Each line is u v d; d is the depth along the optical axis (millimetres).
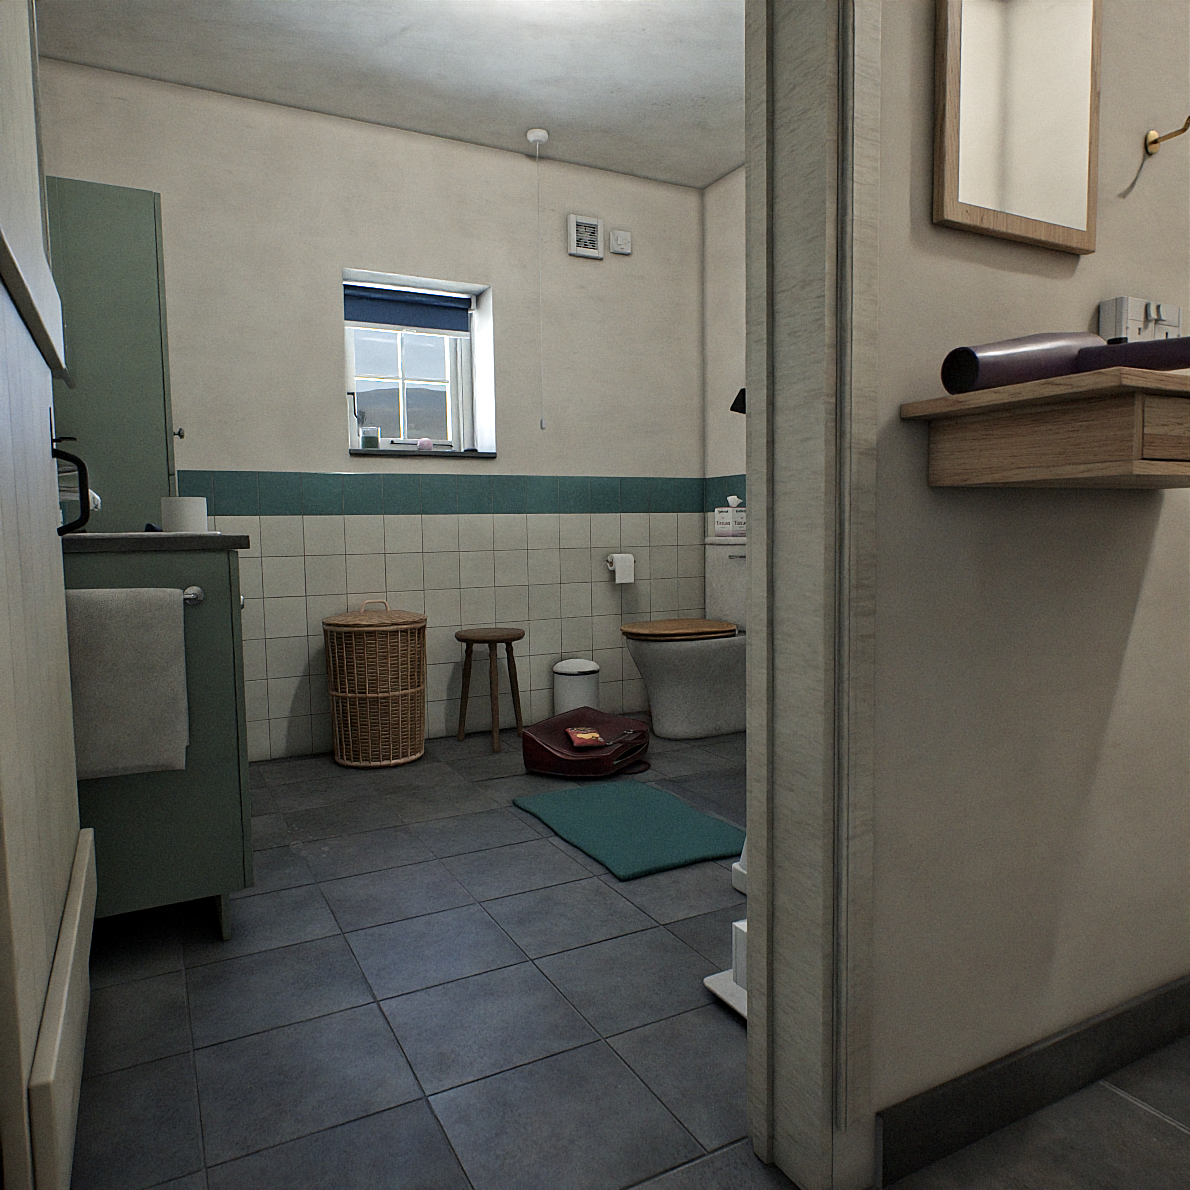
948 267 1087
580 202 3727
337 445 3317
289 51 2798
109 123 2907
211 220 3068
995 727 1182
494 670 3339
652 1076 1354
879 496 1056
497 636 3313
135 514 2579
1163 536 1339
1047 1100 1266
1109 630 1289
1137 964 1378
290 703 3293
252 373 3161
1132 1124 1230
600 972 1673
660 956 1731
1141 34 1238
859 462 1021
